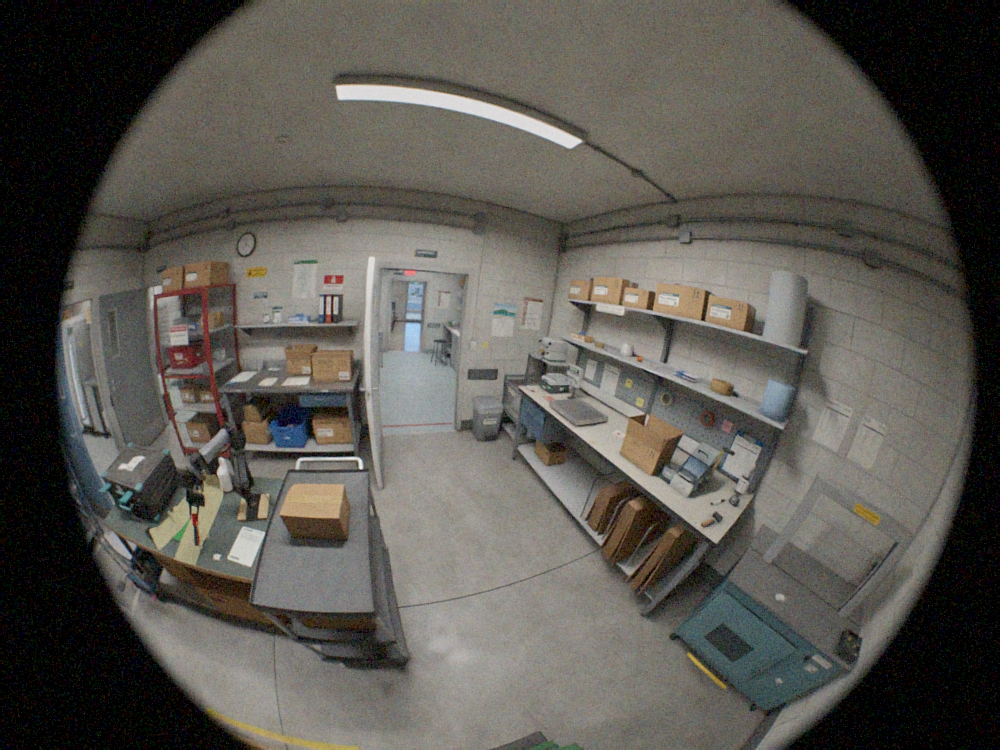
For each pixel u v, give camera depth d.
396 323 12.657
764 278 1.175
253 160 0.912
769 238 1.074
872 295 0.457
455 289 7.288
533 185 2.125
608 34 0.356
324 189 1.892
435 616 1.131
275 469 1.896
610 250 2.522
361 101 0.771
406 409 3.877
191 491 0.406
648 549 1.617
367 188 2.114
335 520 0.725
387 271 6.299
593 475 2.594
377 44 0.376
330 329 2.447
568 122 1.069
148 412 0.993
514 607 1.289
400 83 0.665
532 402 2.627
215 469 0.731
